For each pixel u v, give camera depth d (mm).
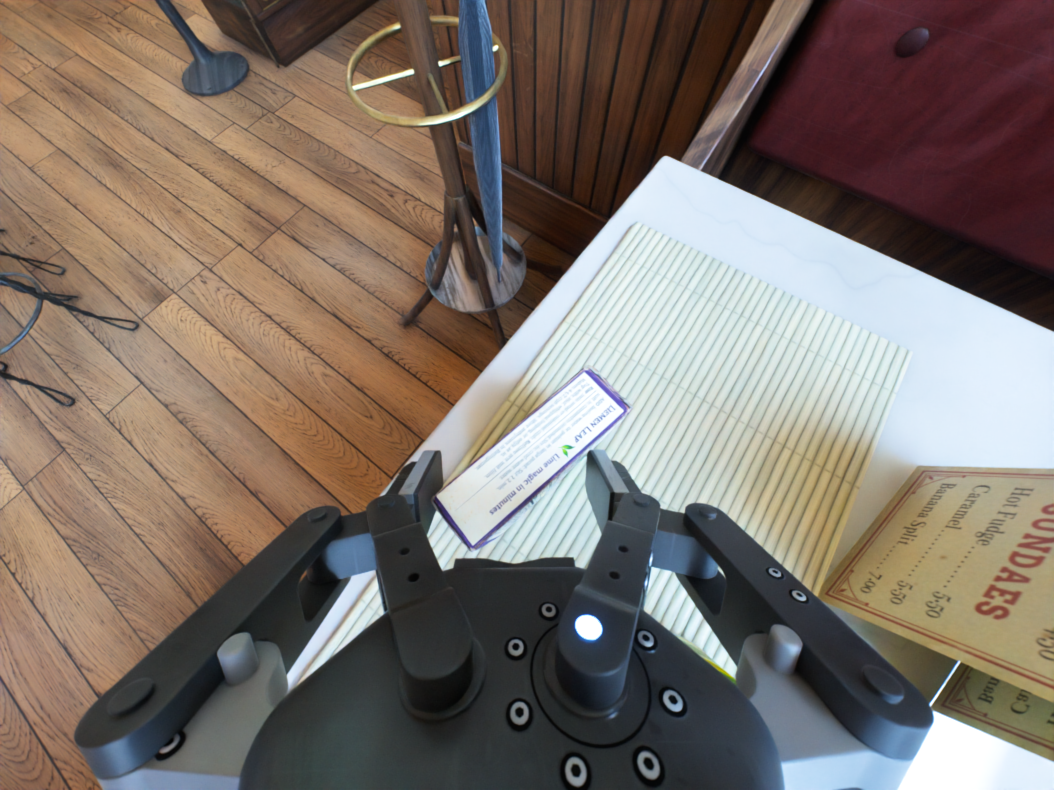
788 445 202
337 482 955
